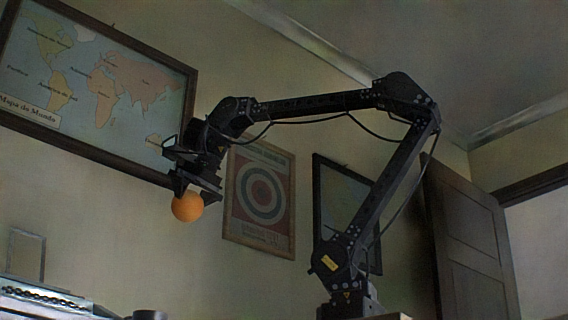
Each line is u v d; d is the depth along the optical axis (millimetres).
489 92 3378
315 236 2468
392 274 2772
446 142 3701
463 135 3780
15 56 1793
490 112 3561
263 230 2283
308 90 2859
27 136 1739
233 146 2330
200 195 1357
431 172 2988
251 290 2137
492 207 3415
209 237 2096
